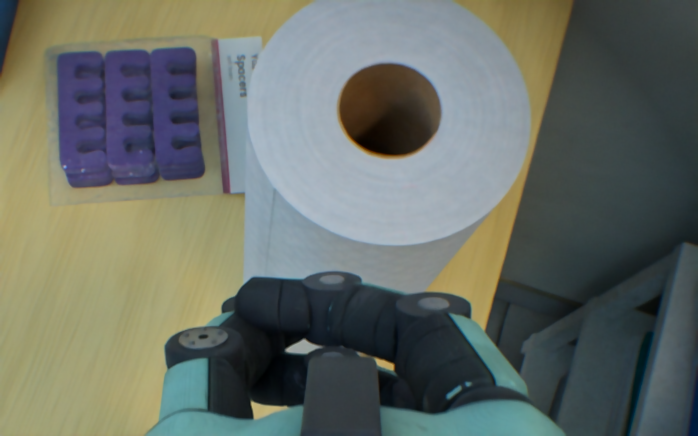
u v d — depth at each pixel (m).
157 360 0.522
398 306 0.223
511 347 1.289
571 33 0.680
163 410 0.210
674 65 0.675
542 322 1.299
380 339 0.228
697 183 0.825
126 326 0.527
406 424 0.146
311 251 0.328
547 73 0.568
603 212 0.945
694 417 0.763
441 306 0.219
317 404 0.132
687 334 0.801
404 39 0.315
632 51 0.676
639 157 0.816
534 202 0.977
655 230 0.944
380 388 0.243
